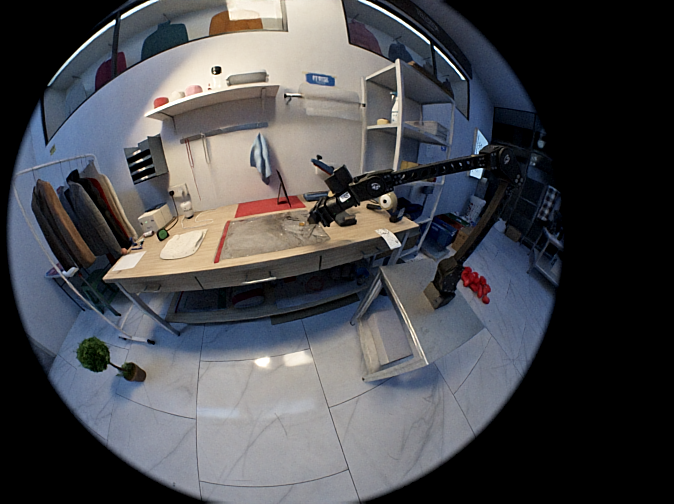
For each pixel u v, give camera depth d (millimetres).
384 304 954
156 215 743
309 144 946
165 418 268
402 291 441
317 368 650
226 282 542
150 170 766
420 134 711
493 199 150
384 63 591
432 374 385
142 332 748
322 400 476
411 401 313
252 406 460
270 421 387
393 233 569
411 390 369
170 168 813
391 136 981
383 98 783
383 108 834
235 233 666
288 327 920
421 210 1083
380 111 849
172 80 489
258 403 478
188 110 631
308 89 597
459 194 1672
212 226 755
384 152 1059
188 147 779
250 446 250
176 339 776
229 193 1023
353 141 976
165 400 370
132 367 413
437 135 649
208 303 891
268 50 523
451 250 1281
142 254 553
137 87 410
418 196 1426
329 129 904
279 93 718
